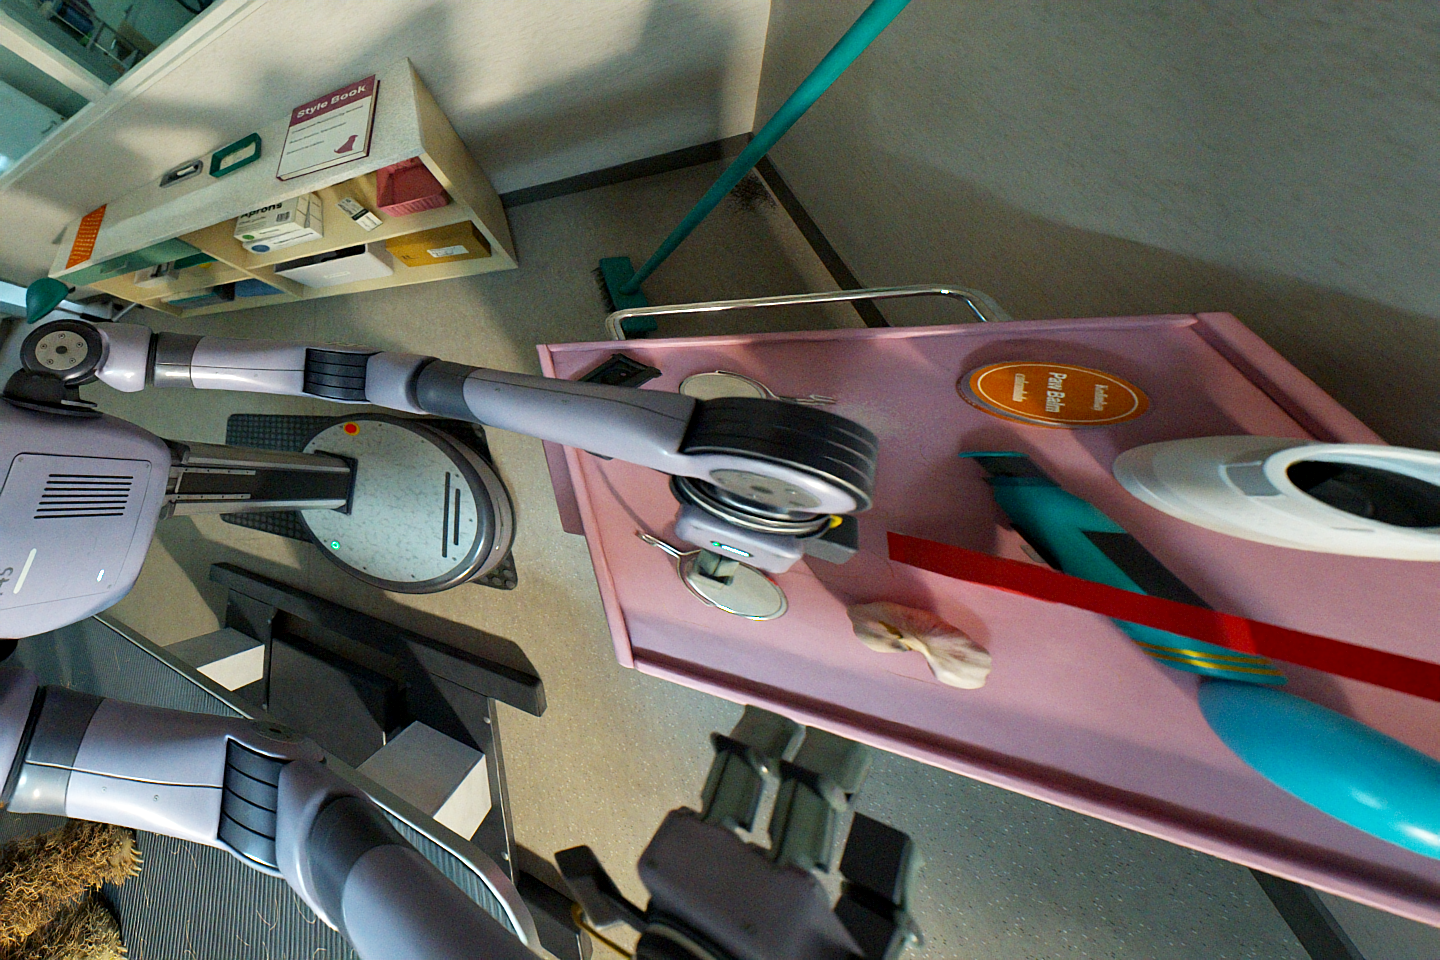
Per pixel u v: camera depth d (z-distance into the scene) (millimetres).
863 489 224
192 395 2118
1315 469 261
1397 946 411
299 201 1370
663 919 207
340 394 480
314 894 303
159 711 419
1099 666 296
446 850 433
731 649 390
